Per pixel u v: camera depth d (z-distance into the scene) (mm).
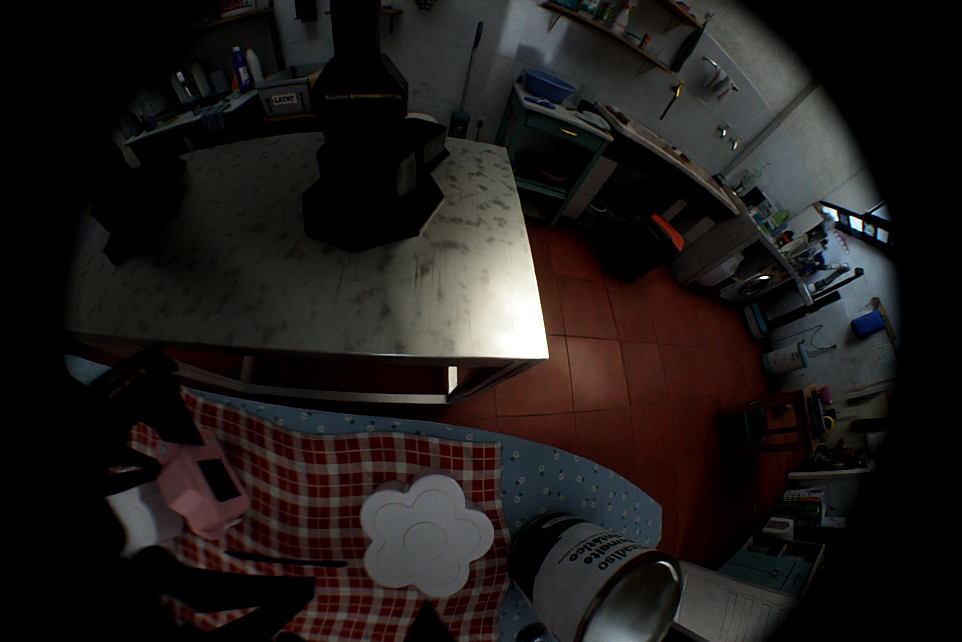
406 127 309
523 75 992
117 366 66
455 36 776
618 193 1794
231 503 128
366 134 201
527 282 304
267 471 174
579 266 1607
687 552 977
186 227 212
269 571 132
